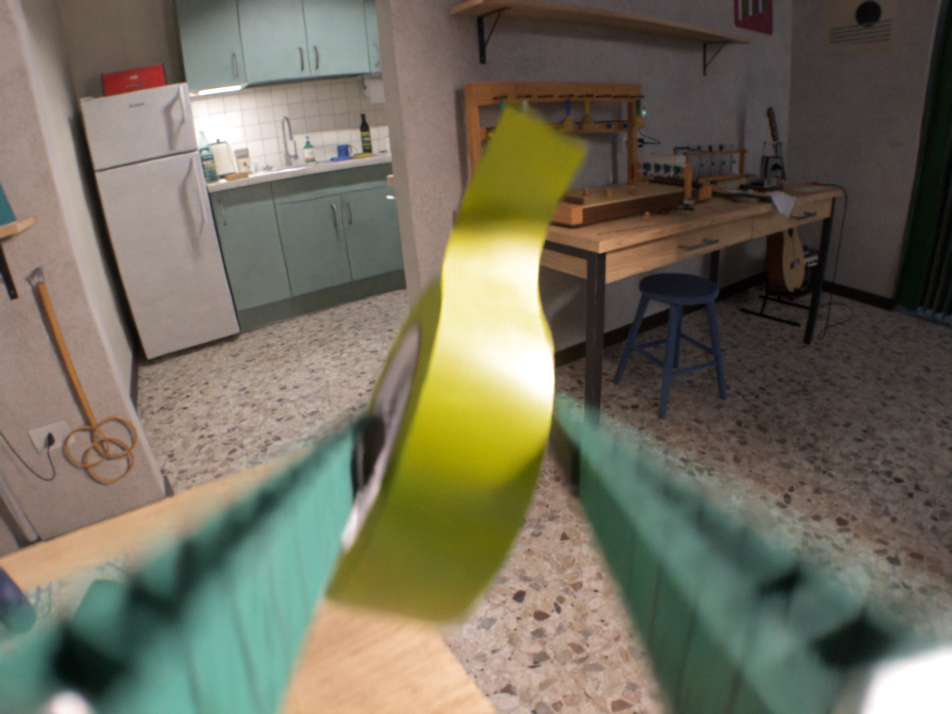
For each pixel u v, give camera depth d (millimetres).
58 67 1928
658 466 79
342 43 2842
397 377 177
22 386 1146
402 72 1471
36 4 1649
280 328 2959
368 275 3227
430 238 1722
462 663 1034
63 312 1163
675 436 1730
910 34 2017
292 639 59
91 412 1257
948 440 1501
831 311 2629
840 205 2672
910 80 2097
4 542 1208
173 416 2089
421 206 1664
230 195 2606
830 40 2367
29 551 395
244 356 2624
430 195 1668
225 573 57
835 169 2626
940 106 2042
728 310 2730
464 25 1521
